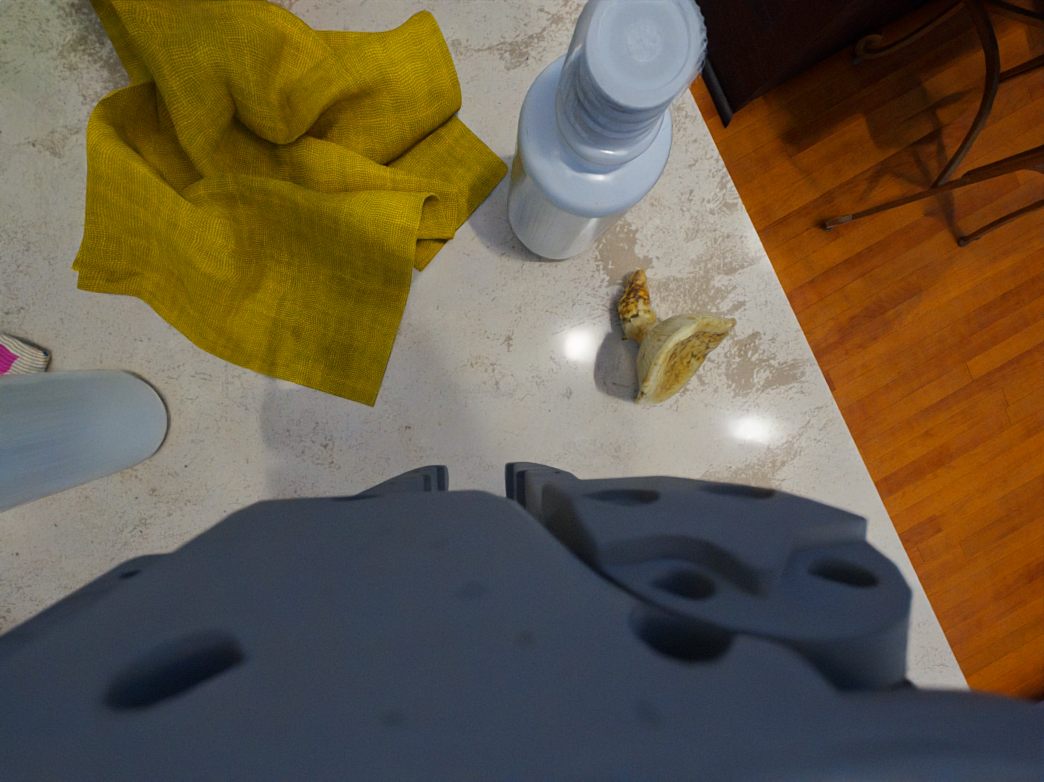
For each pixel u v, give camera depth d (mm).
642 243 203
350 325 196
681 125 198
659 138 119
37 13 174
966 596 1091
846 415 1009
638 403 191
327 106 163
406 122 171
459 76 188
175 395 195
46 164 181
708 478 219
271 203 166
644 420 213
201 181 160
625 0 85
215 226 160
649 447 215
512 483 101
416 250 189
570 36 190
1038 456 1059
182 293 183
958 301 996
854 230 958
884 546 231
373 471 206
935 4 913
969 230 977
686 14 85
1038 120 959
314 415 201
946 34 922
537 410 208
